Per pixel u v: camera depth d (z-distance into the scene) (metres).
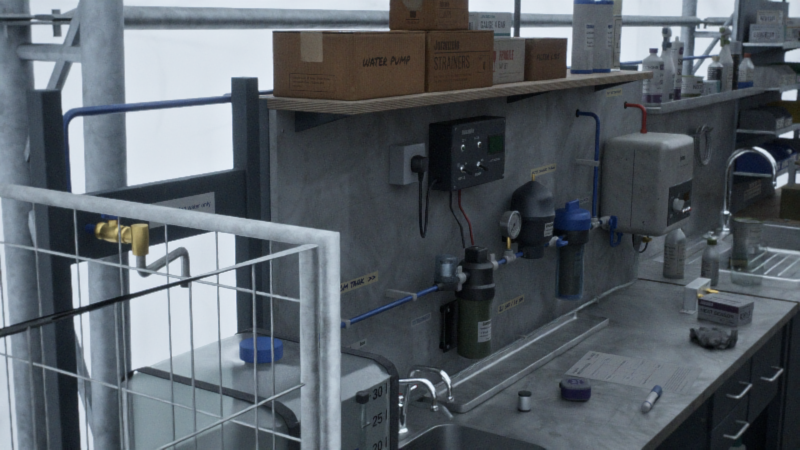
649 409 2.326
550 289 2.964
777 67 4.626
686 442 2.688
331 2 2.683
